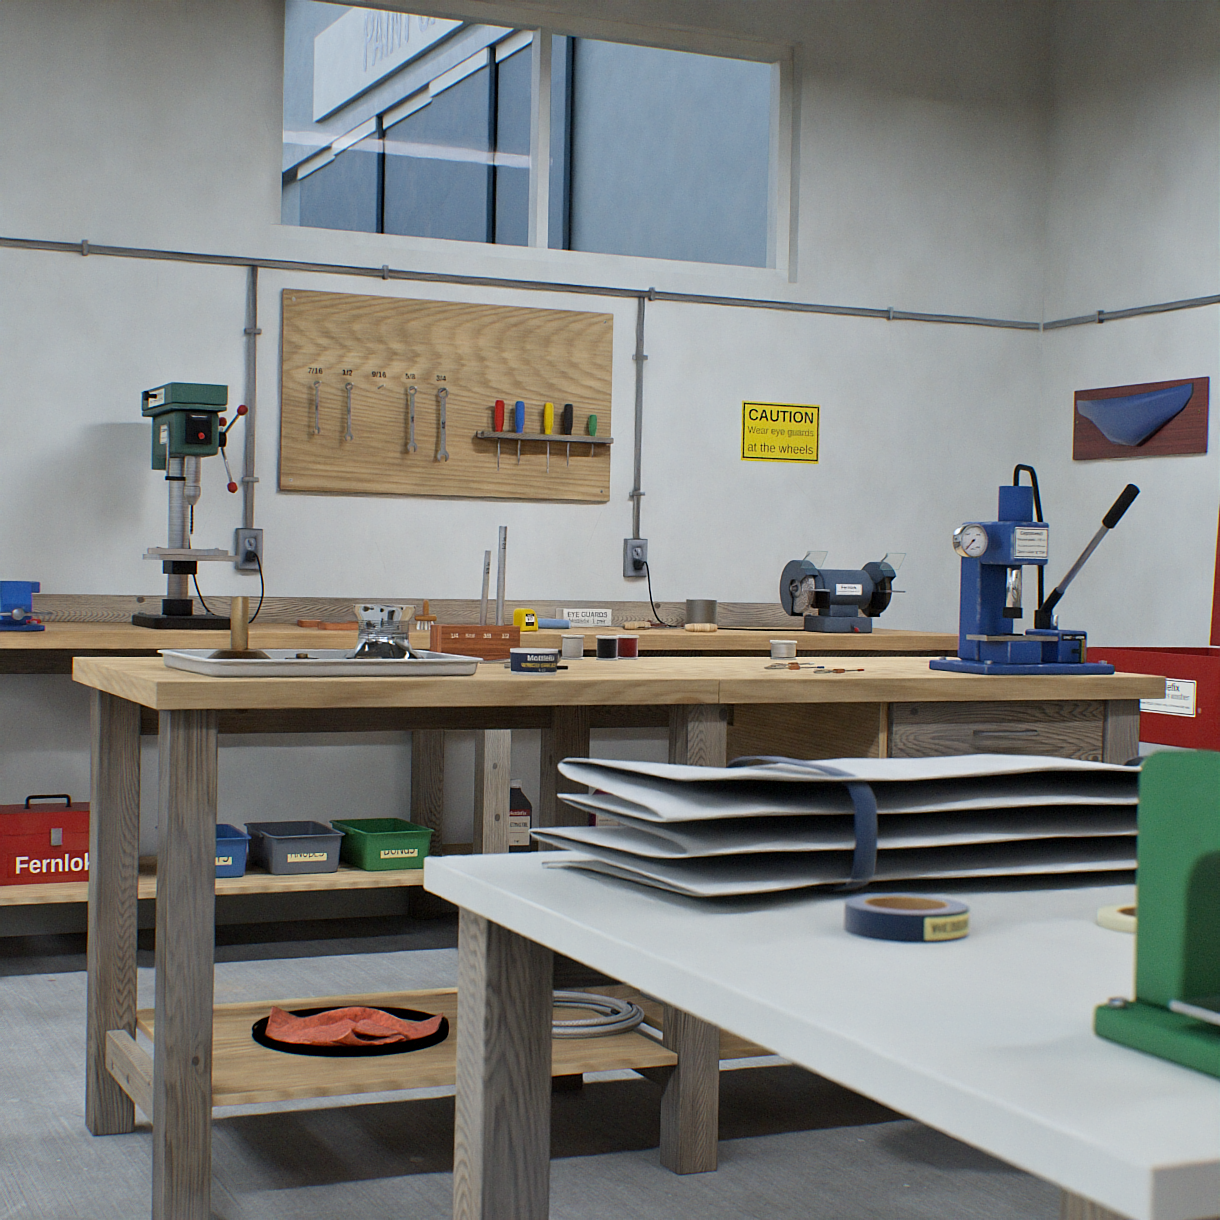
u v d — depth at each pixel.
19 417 5.786
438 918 6.238
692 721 3.654
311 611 6.133
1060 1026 1.444
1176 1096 1.257
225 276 6.017
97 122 5.850
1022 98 7.165
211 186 5.991
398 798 6.292
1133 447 6.742
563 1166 3.715
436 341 6.274
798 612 6.289
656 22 6.583
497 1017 2.124
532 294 6.422
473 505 6.363
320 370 6.125
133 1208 3.426
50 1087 4.188
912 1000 1.521
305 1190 3.543
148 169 5.914
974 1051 1.364
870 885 2.068
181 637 5.291
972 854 2.113
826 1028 1.426
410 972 5.429
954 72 7.045
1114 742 4.045
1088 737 4.033
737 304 6.724
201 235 5.984
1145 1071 1.319
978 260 7.111
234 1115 4.008
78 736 5.883
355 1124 3.962
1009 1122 1.227
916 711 3.864
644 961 1.694
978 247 7.109
